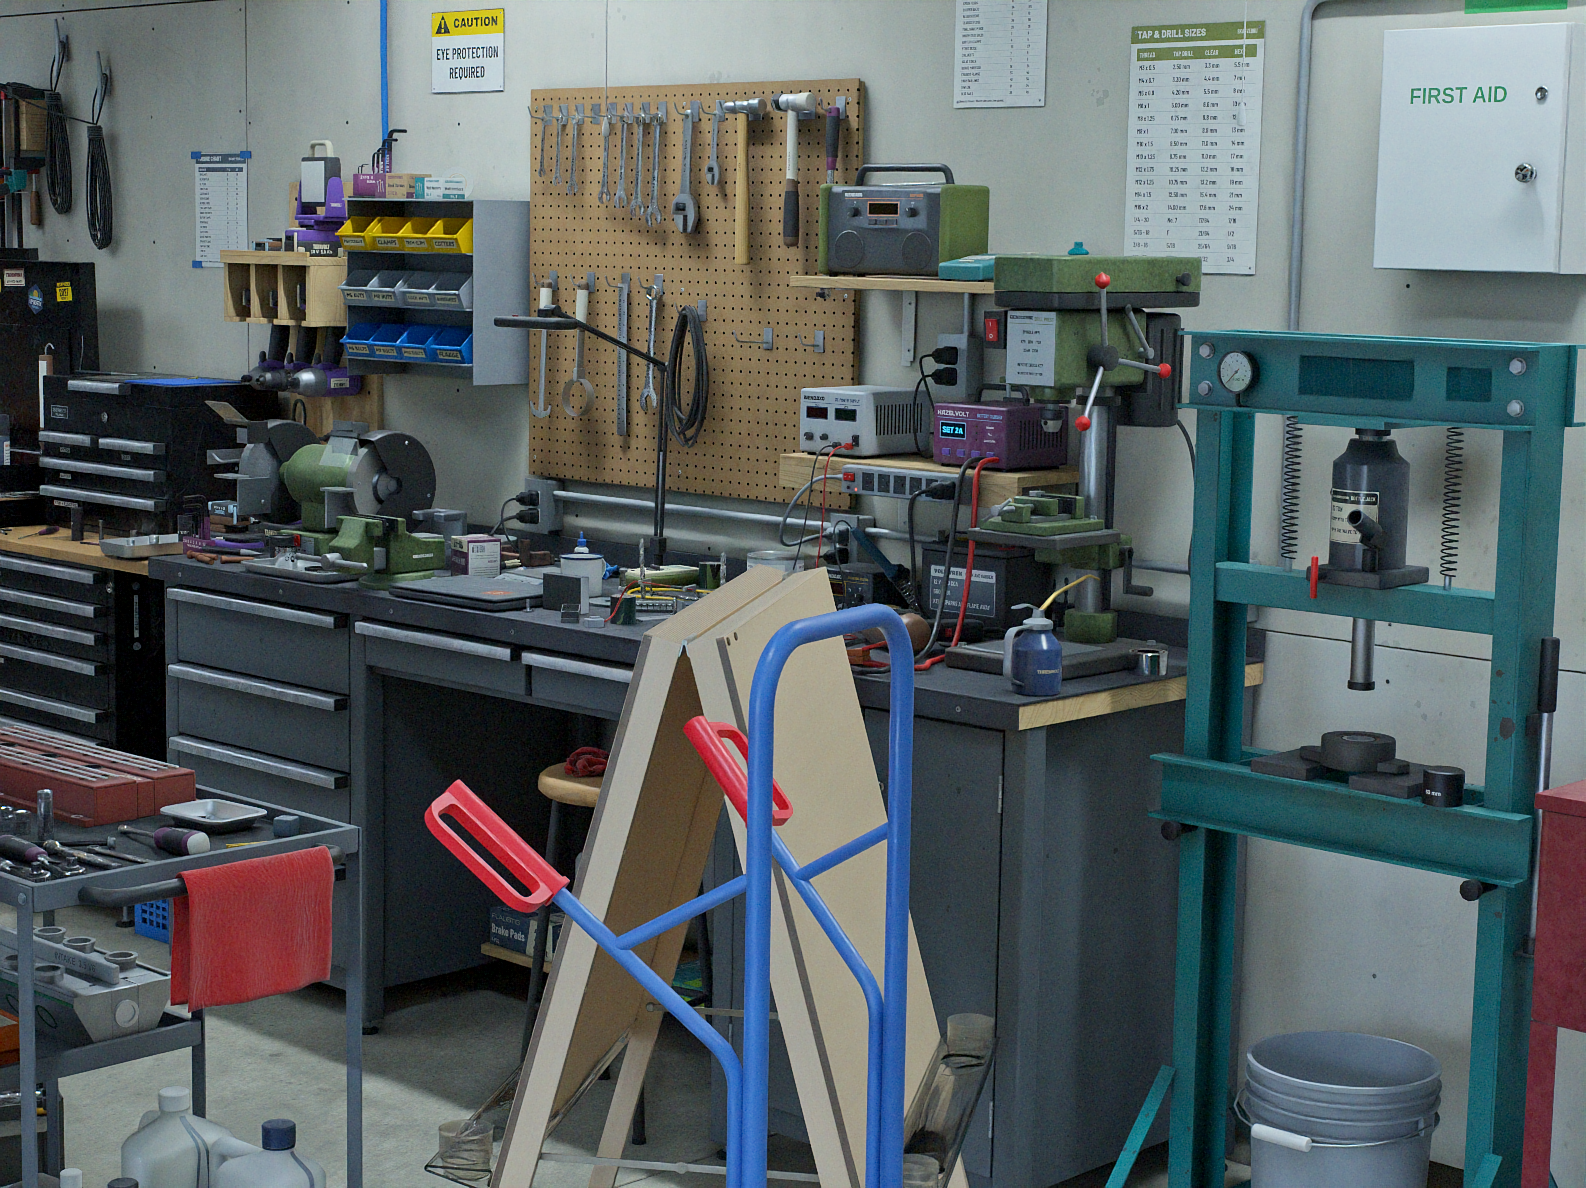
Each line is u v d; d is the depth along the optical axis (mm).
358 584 5471
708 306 5562
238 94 6654
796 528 5478
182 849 3418
